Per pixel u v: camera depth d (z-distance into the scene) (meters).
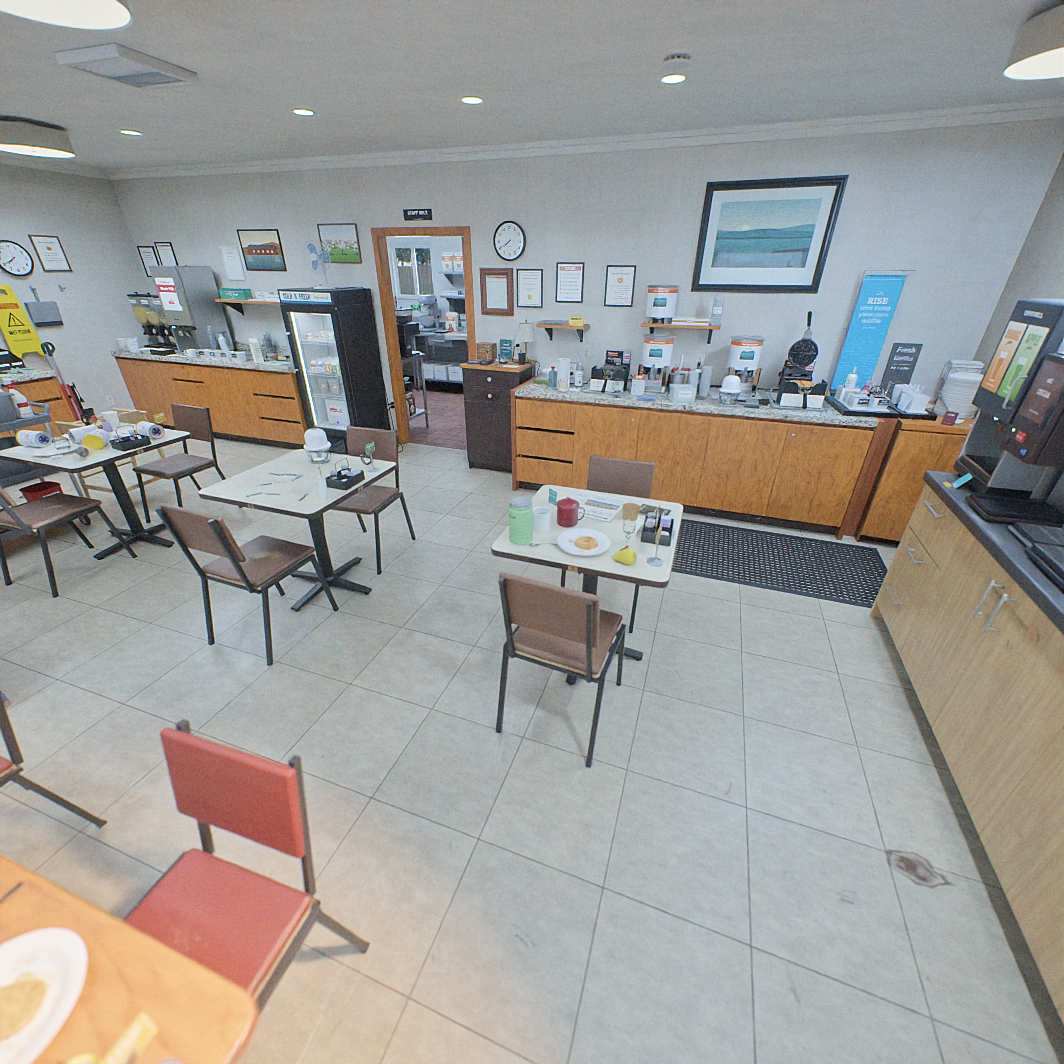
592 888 1.627
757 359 3.779
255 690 2.370
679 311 4.063
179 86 2.581
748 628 2.792
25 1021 0.783
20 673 2.468
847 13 1.897
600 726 2.193
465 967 1.446
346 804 1.874
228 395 5.312
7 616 2.861
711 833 1.786
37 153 3.695
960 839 1.779
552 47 2.180
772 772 2.002
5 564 3.098
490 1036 1.320
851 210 3.430
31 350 4.911
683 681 2.433
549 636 2.039
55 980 0.833
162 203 5.256
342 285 4.982
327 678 2.439
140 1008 0.805
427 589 3.110
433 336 7.409
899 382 3.756
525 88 2.683
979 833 1.690
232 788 1.139
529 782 1.955
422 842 1.752
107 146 4.204
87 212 5.198
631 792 1.921
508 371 4.344
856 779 1.979
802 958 1.471
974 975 1.444
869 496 3.574
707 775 1.987
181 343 5.465
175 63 2.415
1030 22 1.879
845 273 3.594
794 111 3.081
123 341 5.544
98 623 2.807
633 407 3.822
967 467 2.316
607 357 4.187
